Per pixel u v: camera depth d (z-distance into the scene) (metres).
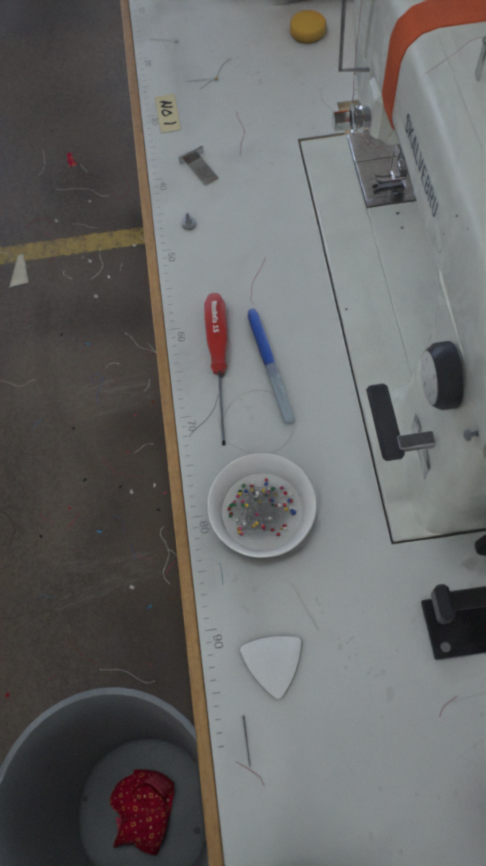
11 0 2.173
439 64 0.535
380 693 0.602
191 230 0.815
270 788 0.578
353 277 0.777
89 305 1.698
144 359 1.629
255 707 0.603
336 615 0.631
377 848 0.556
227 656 0.621
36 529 1.476
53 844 1.118
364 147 0.852
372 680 0.607
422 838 0.558
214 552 0.660
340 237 0.800
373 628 0.625
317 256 0.791
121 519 1.475
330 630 0.626
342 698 0.602
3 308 1.708
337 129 0.686
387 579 0.641
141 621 1.388
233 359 0.743
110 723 1.159
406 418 0.672
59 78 2.022
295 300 0.769
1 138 1.938
